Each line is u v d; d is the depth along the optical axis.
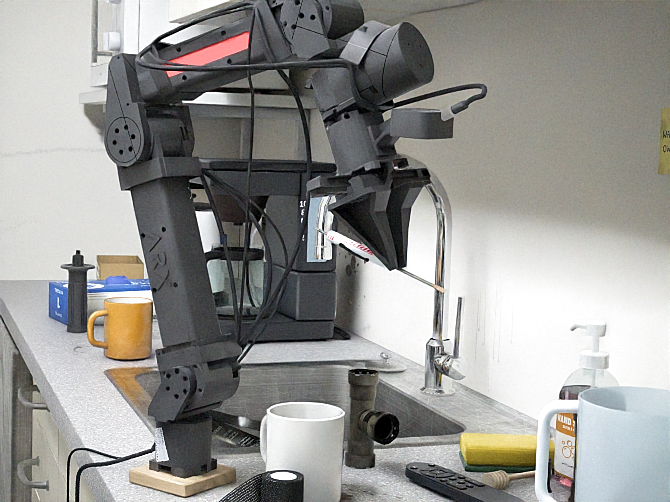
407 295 2.080
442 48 1.944
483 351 1.809
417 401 1.740
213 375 1.256
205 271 1.291
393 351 2.139
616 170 1.472
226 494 1.266
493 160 1.777
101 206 2.977
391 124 1.100
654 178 1.398
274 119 2.817
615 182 1.474
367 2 1.862
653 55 1.400
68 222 2.954
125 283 2.385
